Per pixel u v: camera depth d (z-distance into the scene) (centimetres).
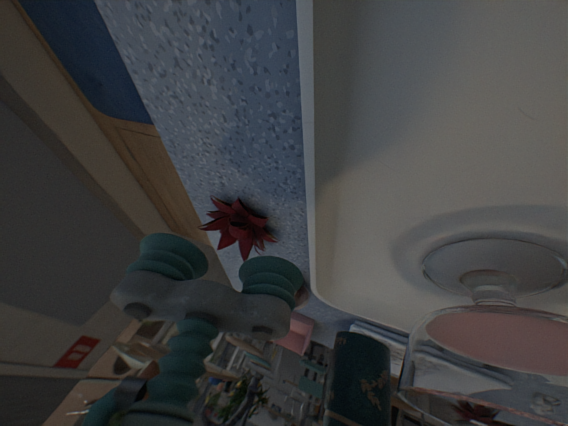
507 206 10.2
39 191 56.9
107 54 41.7
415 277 16.8
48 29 42.7
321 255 17.6
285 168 14.1
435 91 8.1
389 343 26.4
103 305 85.4
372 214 13.8
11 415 70.9
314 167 10.6
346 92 9.1
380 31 7.5
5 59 47.4
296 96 10.4
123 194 82.0
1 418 68.5
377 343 27.0
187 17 9.7
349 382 24.3
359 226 15.0
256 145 13.6
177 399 5.4
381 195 12.4
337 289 22.9
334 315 31.1
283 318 7.4
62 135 60.1
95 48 41.9
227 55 10.3
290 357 472.5
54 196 60.1
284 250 22.4
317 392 268.5
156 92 13.6
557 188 8.9
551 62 6.5
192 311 7.2
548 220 9.9
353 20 7.4
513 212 10.3
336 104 9.2
